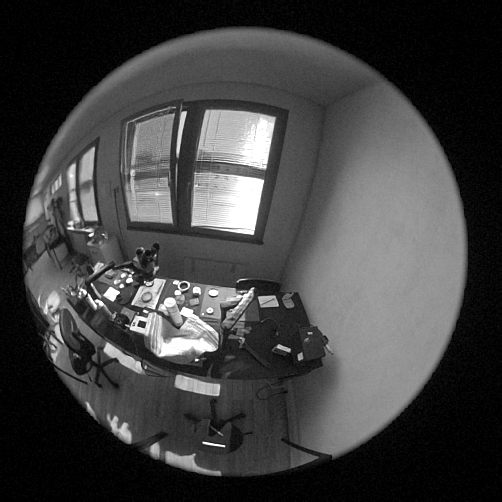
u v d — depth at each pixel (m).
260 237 1.393
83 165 0.539
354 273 0.568
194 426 0.227
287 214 1.265
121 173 0.804
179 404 0.511
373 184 0.408
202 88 0.503
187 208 1.182
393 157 0.212
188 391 0.667
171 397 0.548
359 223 0.551
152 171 0.893
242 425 0.431
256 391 0.784
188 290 0.909
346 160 0.581
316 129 0.765
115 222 1.182
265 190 1.120
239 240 1.399
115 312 0.439
